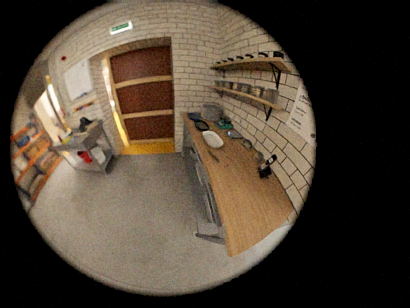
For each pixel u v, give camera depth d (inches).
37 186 29.18
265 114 15.30
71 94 38.10
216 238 11.92
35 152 35.01
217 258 14.62
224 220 10.06
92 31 15.18
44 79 19.09
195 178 45.46
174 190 48.56
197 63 33.56
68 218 26.29
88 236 22.29
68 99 40.15
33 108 31.54
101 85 45.54
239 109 28.80
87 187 48.47
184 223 32.72
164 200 44.03
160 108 66.81
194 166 52.08
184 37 24.31
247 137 26.37
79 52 21.80
